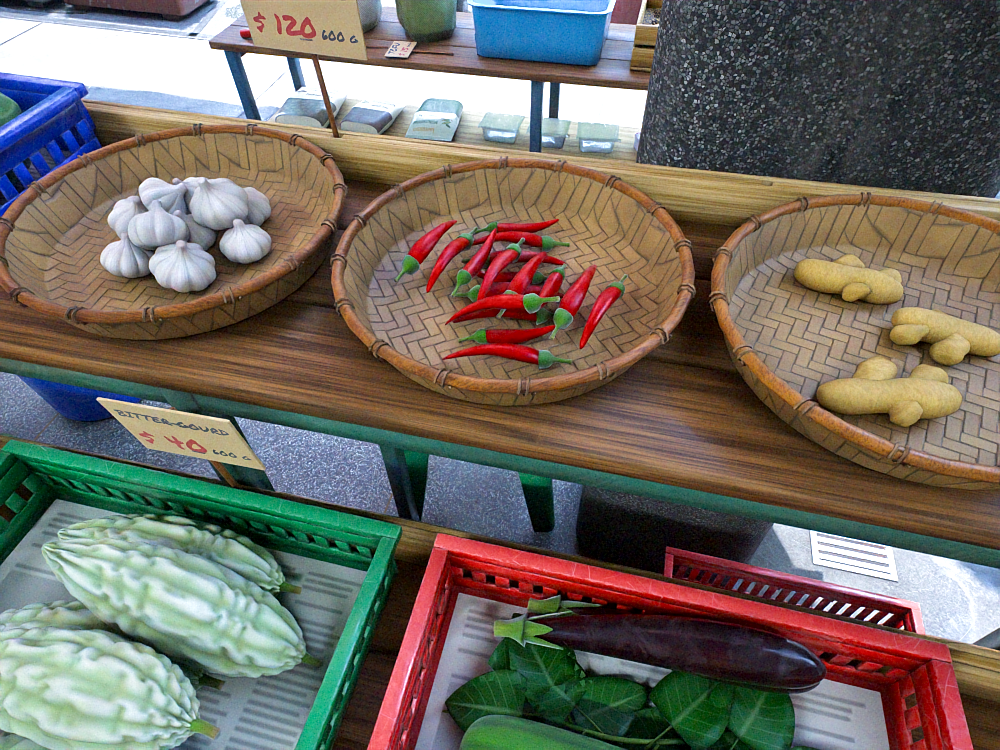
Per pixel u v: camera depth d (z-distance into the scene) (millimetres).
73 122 677
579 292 505
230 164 679
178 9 3299
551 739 427
